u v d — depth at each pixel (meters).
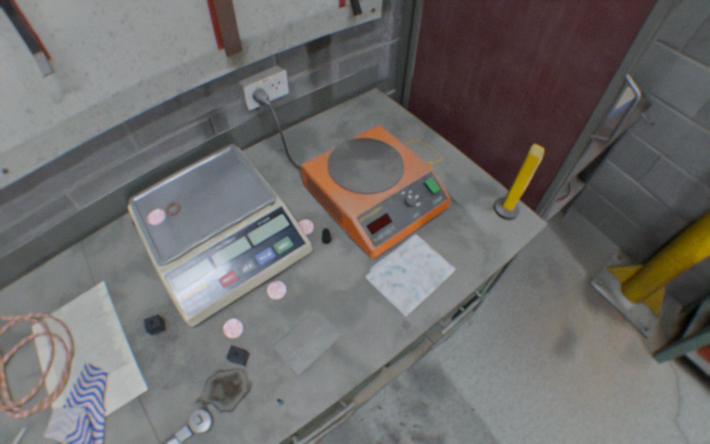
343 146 0.919
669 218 1.547
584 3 0.599
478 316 1.672
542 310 1.684
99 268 0.821
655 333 1.597
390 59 1.164
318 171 0.877
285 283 0.810
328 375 0.701
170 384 0.680
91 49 0.558
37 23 0.477
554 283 1.763
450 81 1.003
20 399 0.639
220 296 0.737
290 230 0.808
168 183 0.837
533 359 1.553
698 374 1.473
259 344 0.733
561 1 0.633
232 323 0.747
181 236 0.754
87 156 0.745
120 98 0.656
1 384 0.653
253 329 0.750
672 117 1.332
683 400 1.411
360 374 0.702
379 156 0.900
